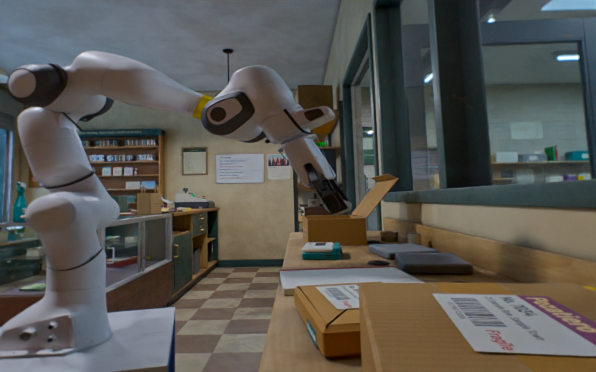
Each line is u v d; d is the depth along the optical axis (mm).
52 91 754
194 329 2594
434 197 1019
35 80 737
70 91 787
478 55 971
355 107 2813
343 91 2844
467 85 964
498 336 182
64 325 758
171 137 5162
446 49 973
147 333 849
